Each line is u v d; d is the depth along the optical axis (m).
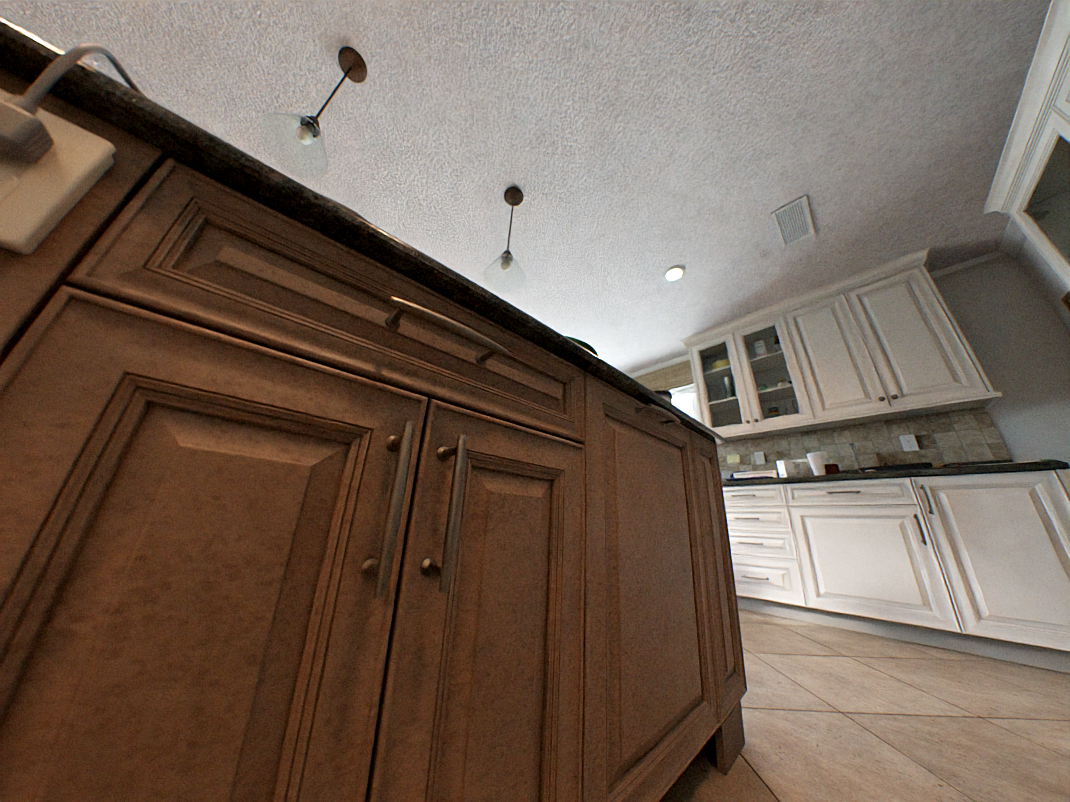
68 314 0.184
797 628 1.564
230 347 0.243
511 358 0.477
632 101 1.260
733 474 2.367
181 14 1.025
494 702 0.319
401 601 0.283
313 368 0.281
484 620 0.336
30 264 0.174
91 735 0.152
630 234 1.931
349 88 1.262
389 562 0.247
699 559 0.755
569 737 0.375
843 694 0.923
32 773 0.139
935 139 1.235
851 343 1.999
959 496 1.325
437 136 1.448
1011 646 1.136
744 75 1.132
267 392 0.254
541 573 0.415
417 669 0.281
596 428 0.574
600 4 0.989
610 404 0.623
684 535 0.723
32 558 0.153
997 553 1.197
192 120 1.374
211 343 0.235
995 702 0.852
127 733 0.161
